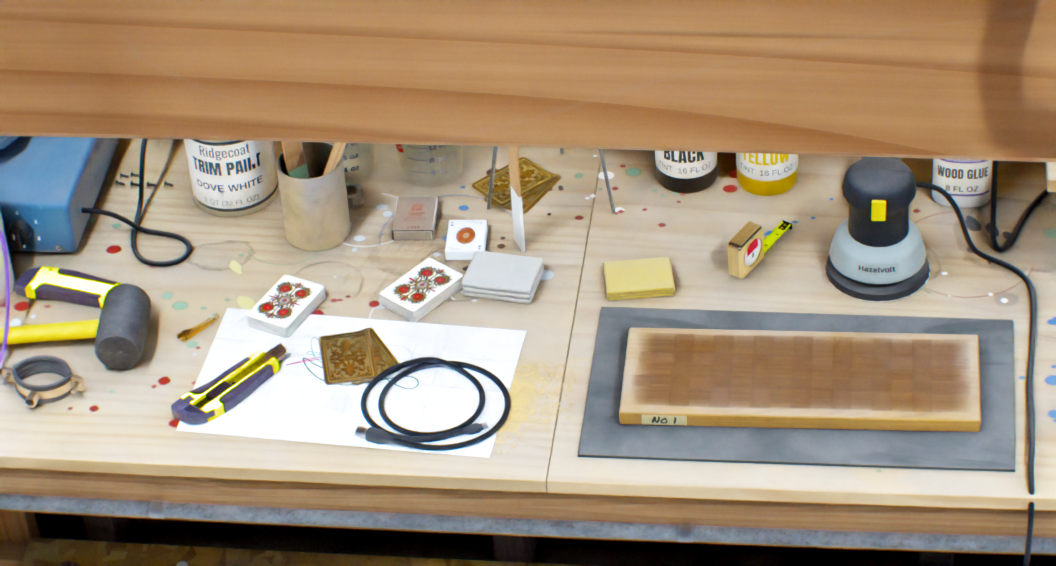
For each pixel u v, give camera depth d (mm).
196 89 517
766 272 3358
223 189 3474
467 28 501
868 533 3101
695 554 4144
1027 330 3248
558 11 497
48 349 3315
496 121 513
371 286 3377
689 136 511
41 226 3420
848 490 3053
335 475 3124
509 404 3185
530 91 508
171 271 3420
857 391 3145
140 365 3283
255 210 3504
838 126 505
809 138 508
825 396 3141
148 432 3189
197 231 3481
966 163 3391
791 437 3120
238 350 3294
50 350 3313
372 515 3167
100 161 3535
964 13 487
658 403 3147
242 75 514
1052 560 4095
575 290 3350
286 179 3378
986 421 3122
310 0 501
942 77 496
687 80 503
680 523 3139
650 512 3134
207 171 3463
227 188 3473
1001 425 3115
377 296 3361
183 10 506
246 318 3340
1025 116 499
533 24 499
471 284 3337
